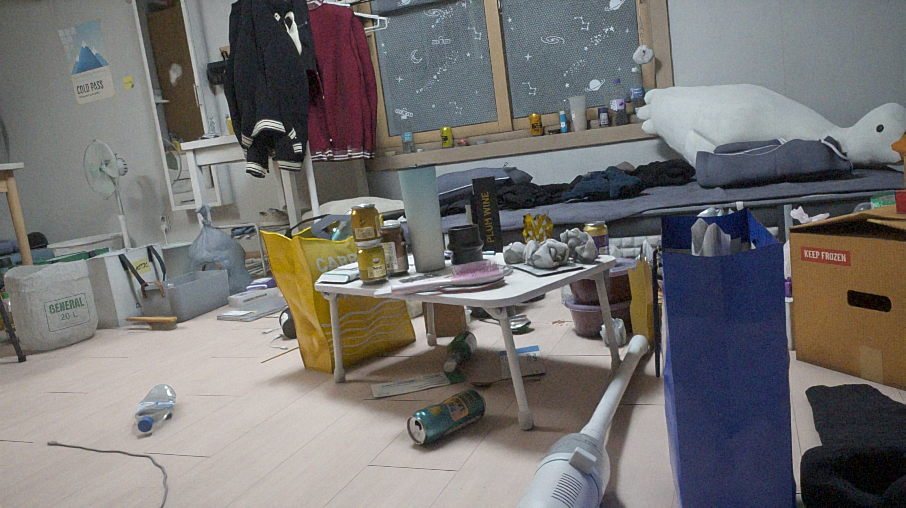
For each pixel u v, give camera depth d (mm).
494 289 1413
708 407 771
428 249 1698
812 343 1507
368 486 1233
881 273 1327
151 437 1613
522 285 1415
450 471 1248
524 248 1622
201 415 1717
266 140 3090
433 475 1241
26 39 4903
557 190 3001
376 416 1556
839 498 923
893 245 1295
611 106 3556
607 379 1592
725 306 758
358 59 3285
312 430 1525
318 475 1302
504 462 1254
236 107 3101
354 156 3384
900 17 2990
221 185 4396
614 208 2490
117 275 2930
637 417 1368
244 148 3121
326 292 1771
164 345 2507
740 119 2879
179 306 2852
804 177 2472
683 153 3141
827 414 1226
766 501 773
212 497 1271
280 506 1203
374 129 3401
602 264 1526
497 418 1455
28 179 5162
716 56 3286
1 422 1873
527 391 1585
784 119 2822
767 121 2843
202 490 1305
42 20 4814
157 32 4317
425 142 4026
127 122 4704
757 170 2511
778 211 2250
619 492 1101
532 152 3703
